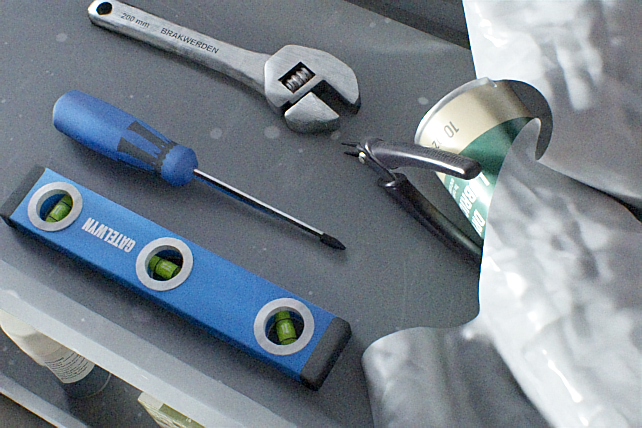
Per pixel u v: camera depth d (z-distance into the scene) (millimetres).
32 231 650
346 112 681
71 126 672
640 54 556
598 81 549
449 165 565
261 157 673
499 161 578
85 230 644
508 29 595
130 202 669
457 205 640
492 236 546
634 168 542
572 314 508
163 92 706
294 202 655
